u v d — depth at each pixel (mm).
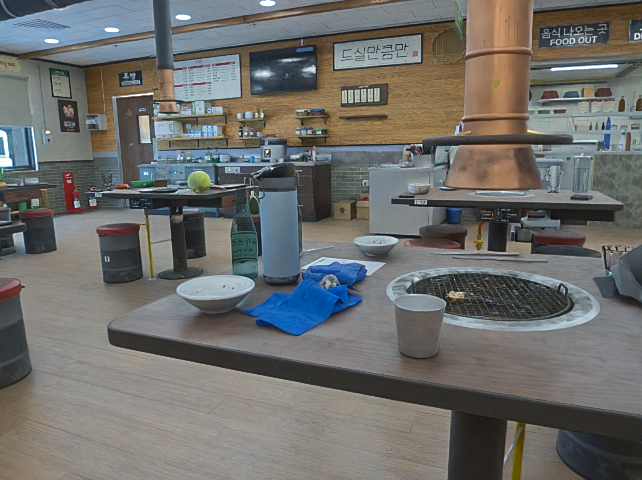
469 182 797
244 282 876
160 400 1872
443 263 1134
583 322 729
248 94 7248
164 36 3454
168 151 8088
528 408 513
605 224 5711
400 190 5122
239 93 7294
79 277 3807
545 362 598
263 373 644
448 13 5684
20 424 1703
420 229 3250
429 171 4953
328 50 6629
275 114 7136
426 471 1424
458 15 4597
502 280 983
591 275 999
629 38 5251
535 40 5639
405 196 2672
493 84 767
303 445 1569
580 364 589
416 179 5032
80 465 1473
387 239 1284
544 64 8678
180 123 7765
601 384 537
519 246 4670
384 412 1759
